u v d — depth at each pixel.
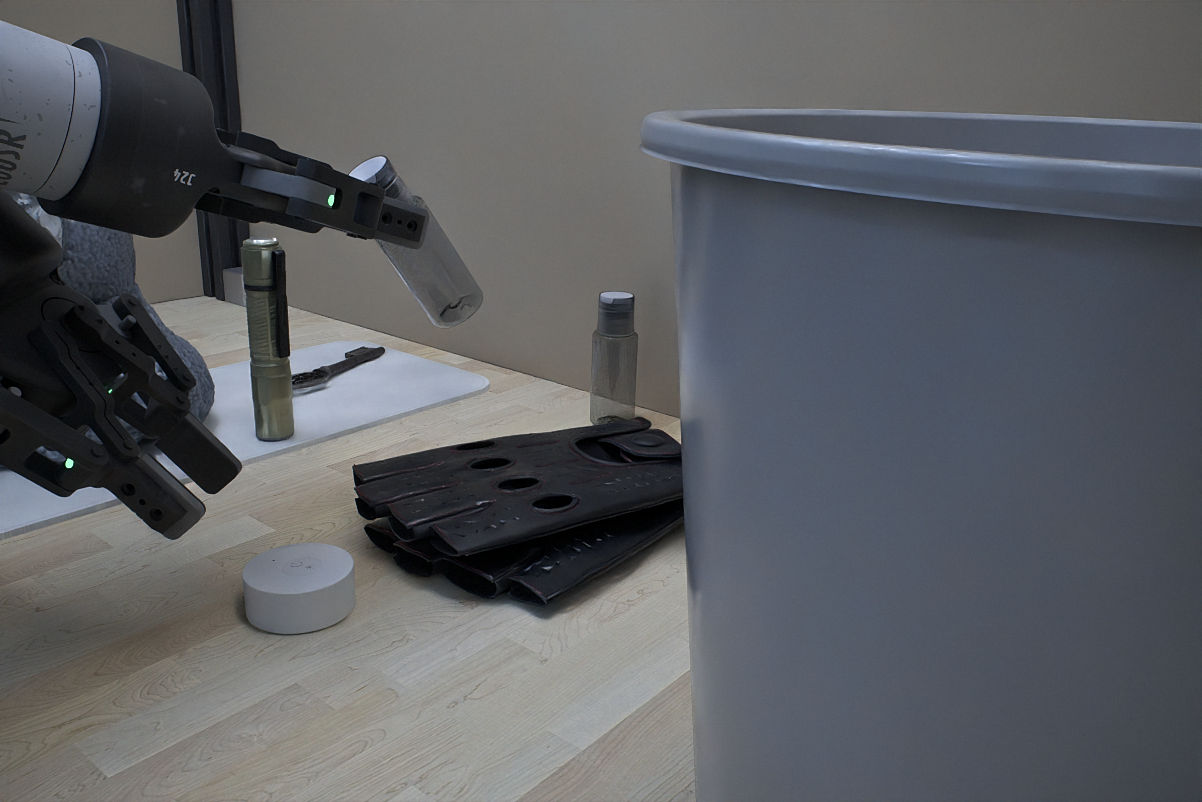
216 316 1.029
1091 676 0.203
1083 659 0.203
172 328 0.978
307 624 0.465
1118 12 0.525
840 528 0.227
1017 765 0.218
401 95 0.893
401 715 0.410
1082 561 0.195
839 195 0.203
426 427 0.736
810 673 0.248
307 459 0.669
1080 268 0.177
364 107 0.929
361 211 0.469
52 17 0.933
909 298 0.198
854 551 0.226
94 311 0.457
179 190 0.416
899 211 0.194
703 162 0.226
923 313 0.197
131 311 0.493
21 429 0.392
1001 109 0.573
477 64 0.826
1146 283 0.173
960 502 0.204
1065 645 0.203
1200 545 0.186
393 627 0.474
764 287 0.228
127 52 0.410
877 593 0.225
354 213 0.472
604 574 0.530
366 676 0.435
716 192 0.240
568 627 0.479
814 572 0.238
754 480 0.249
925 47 0.592
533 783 0.374
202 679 0.429
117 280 0.646
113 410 0.472
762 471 0.245
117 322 0.491
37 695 0.415
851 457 0.219
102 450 0.414
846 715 0.243
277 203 0.450
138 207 0.412
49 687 0.420
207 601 0.491
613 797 0.368
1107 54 0.533
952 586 0.212
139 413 0.481
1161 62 0.518
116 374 0.457
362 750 0.388
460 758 0.386
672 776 0.380
